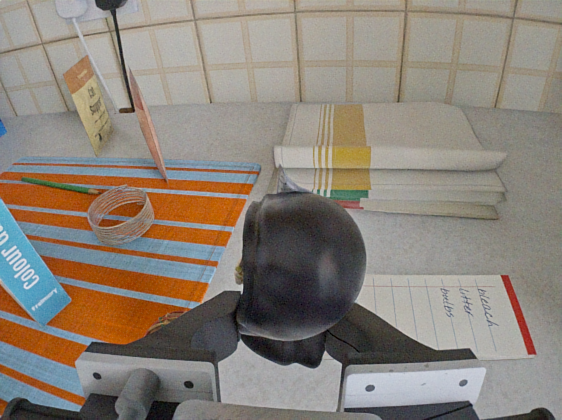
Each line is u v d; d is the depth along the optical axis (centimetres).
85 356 10.0
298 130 42.4
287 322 10.3
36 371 24.9
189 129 54.3
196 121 56.2
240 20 51.1
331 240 9.8
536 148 42.5
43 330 27.9
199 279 31.1
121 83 61.4
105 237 34.8
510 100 50.5
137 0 51.1
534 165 39.7
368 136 40.0
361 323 14.1
